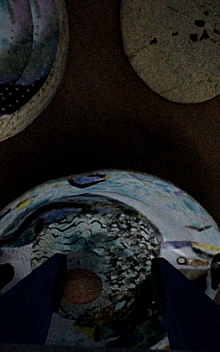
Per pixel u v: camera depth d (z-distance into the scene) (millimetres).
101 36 265
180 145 300
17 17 231
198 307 141
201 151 307
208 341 119
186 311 138
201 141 306
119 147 281
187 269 288
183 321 131
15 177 257
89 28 261
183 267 288
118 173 240
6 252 251
